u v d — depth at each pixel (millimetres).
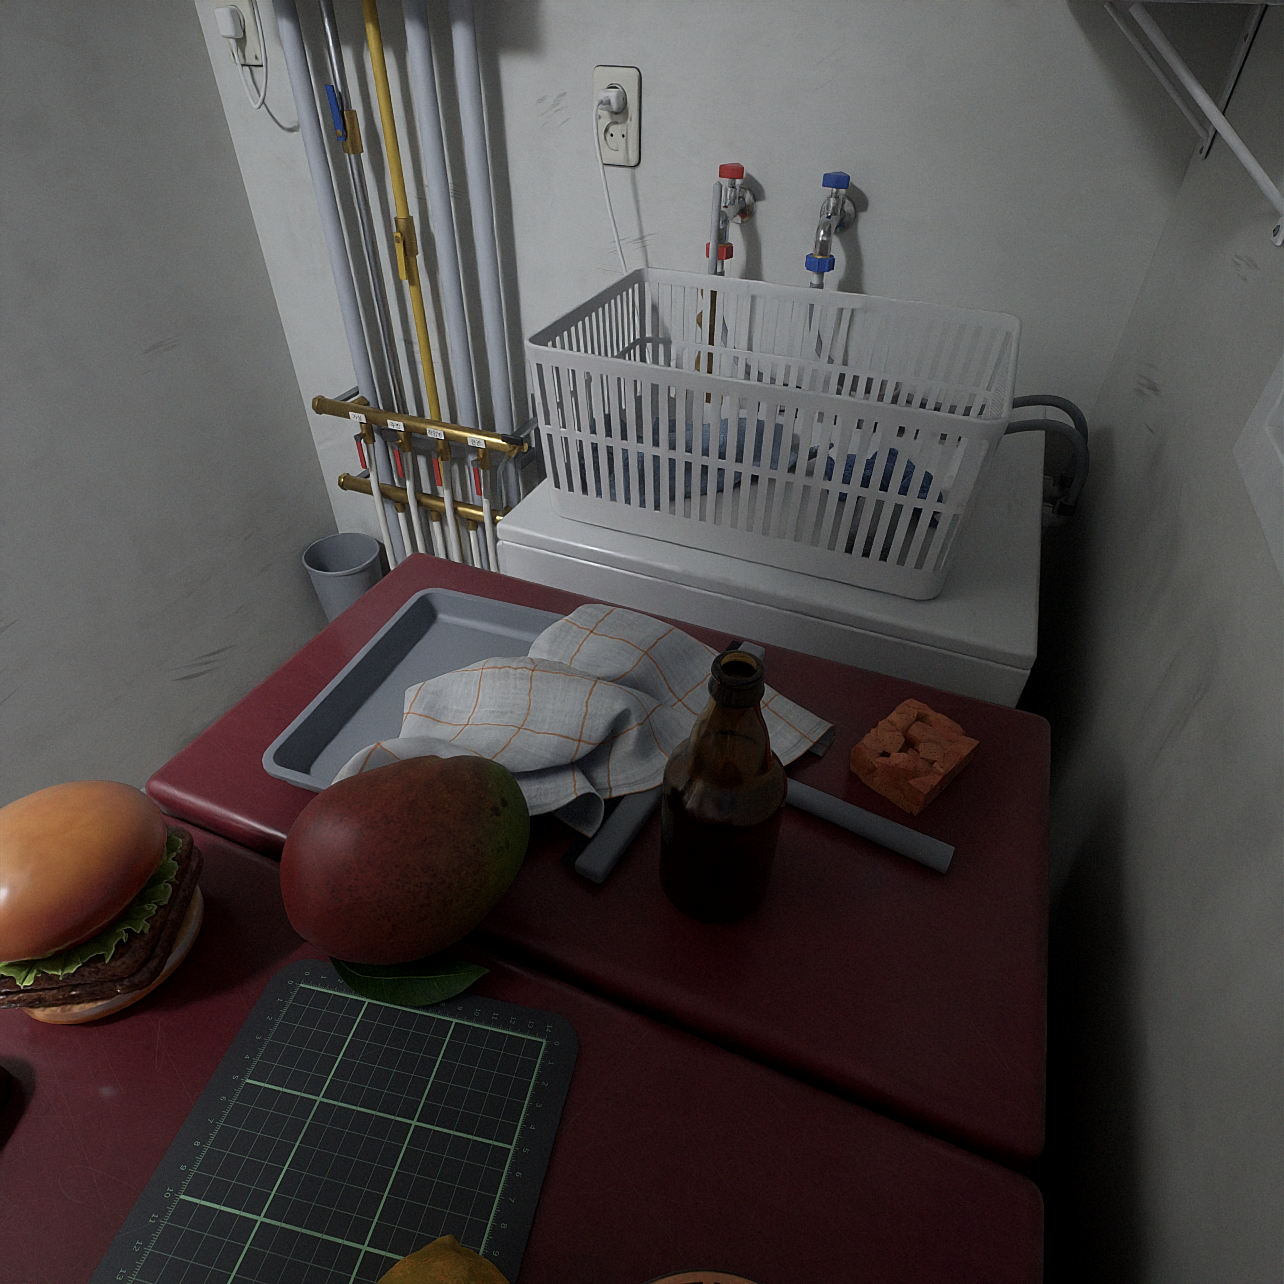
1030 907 478
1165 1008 443
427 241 1425
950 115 1032
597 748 556
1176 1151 392
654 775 530
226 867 491
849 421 662
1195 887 447
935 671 744
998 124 1019
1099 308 1094
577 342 845
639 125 1178
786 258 1211
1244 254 663
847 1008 429
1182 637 569
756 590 769
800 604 758
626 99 1159
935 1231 352
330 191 1375
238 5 1294
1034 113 999
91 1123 380
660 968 445
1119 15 852
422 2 1142
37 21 1131
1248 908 386
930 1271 341
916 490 678
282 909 469
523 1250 343
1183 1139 388
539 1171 366
